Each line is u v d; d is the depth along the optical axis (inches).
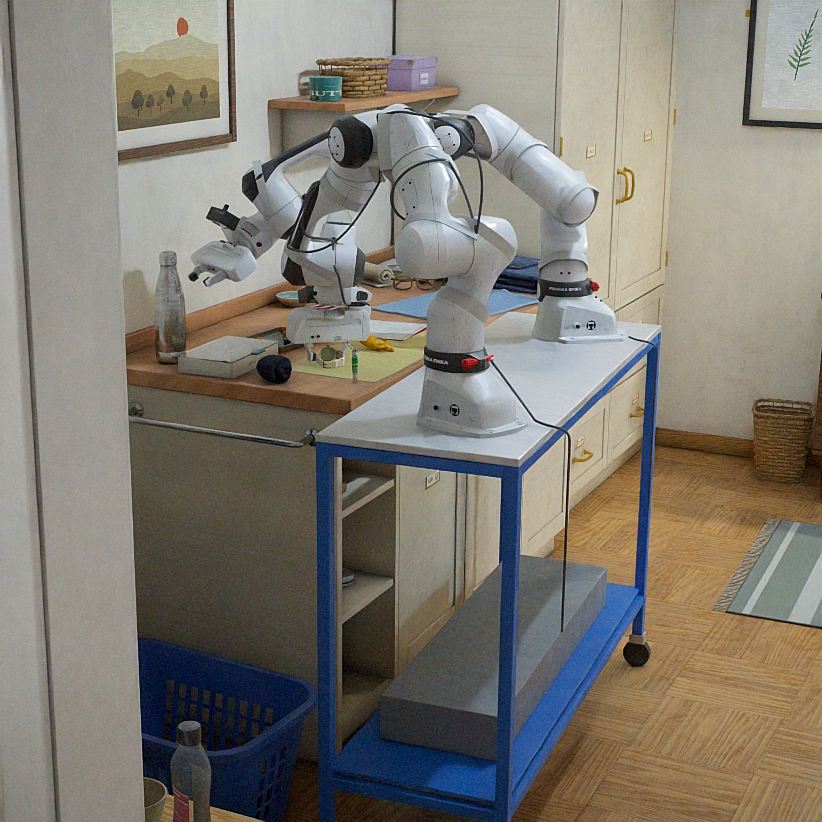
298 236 128.62
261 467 133.04
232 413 132.99
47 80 60.54
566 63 176.18
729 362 226.39
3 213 60.09
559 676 136.16
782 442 215.08
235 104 152.80
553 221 141.89
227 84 151.70
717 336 226.23
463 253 111.41
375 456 111.17
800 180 215.49
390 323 154.42
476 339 113.99
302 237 128.65
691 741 142.82
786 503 208.39
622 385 212.48
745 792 133.93
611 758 139.54
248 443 133.02
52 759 66.96
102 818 70.68
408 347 144.84
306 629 135.15
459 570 157.78
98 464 66.88
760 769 137.86
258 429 132.20
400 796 117.82
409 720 123.12
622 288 207.52
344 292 135.20
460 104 181.83
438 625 154.53
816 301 218.62
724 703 150.41
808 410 220.35
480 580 164.27
